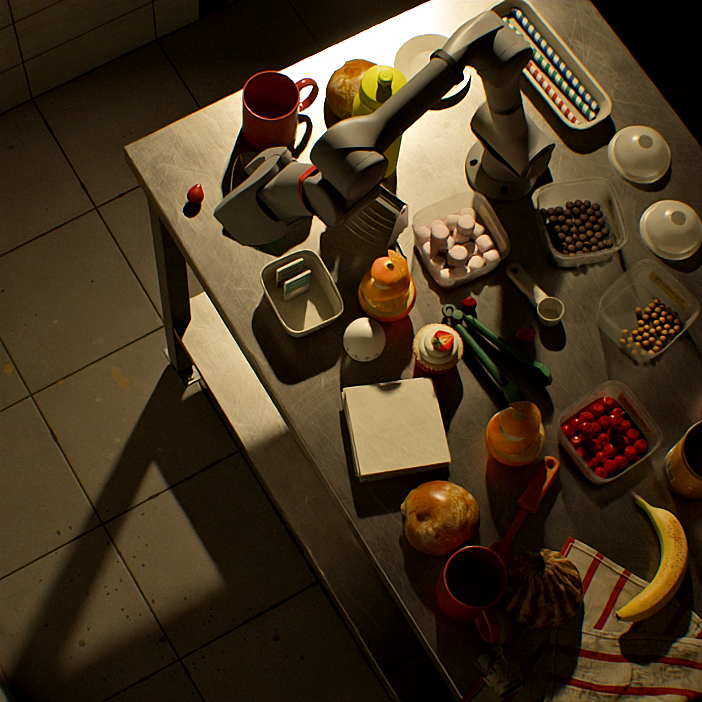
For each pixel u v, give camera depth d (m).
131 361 3.012
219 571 2.872
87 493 2.912
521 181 2.188
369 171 1.695
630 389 2.104
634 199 2.210
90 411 2.971
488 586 1.991
